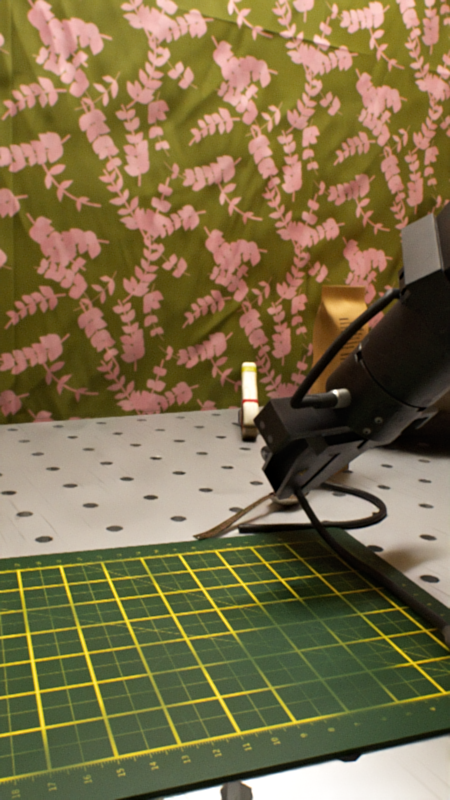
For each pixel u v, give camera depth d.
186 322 0.884
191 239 0.865
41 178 0.764
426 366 0.388
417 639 0.369
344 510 0.569
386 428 0.426
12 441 0.728
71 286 0.803
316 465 0.471
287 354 0.969
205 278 0.885
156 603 0.394
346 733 0.292
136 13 0.779
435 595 0.427
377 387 0.409
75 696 0.308
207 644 0.355
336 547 0.468
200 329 0.895
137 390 0.869
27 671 0.325
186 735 0.286
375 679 0.332
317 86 0.910
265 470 0.502
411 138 1.003
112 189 0.804
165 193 0.837
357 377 0.418
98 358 0.835
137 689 0.315
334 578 0.437
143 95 0.801
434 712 0.309
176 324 0.877
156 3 0.788
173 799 0.256
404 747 0.290
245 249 0.905
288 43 0.878
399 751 0.287
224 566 0.447
